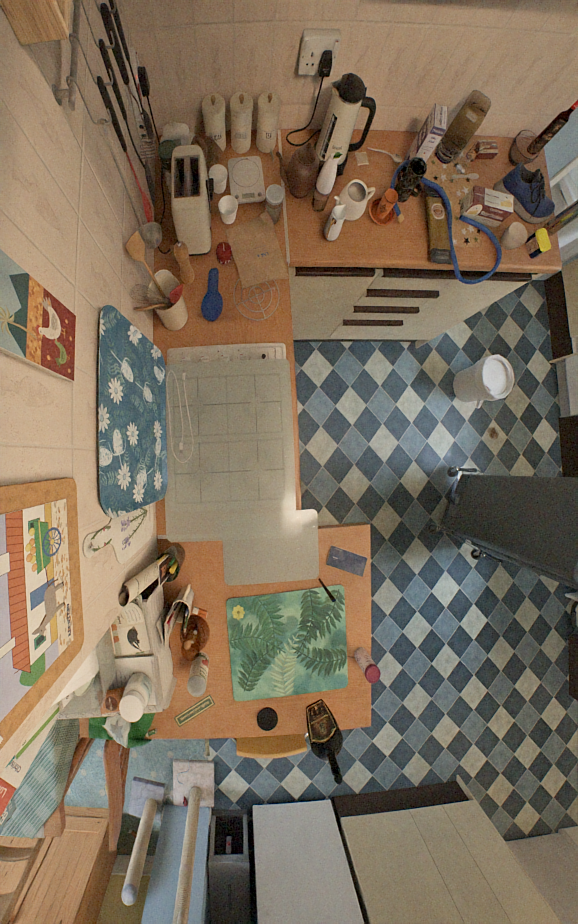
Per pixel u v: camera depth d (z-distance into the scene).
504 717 1.746
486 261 0.934
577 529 0.968
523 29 0.675
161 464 0.845
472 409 1.828
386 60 0.757
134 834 1.707
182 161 0.761
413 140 0.953
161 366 0.860
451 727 1.745
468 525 1.489
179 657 0.885
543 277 1.832
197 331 0.925
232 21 0.675
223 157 0.950
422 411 1.828
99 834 1.572
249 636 0.881
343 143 0.842
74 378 0.446
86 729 0.876
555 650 1.762
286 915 1.209
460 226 0.937
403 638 1.771
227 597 0.893
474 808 1.536
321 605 0.884
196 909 1.262
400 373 1.837
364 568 0.888
